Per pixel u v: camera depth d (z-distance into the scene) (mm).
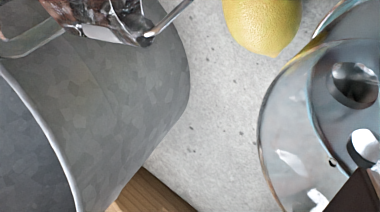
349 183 116
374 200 108
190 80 622
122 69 536
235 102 600
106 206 558
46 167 692
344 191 117
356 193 113
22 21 499
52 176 684
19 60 474
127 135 542
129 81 540
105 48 529
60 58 496
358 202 111
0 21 492
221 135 637
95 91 509
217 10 554
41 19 508
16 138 700
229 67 581
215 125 634
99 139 509
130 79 542
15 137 700
